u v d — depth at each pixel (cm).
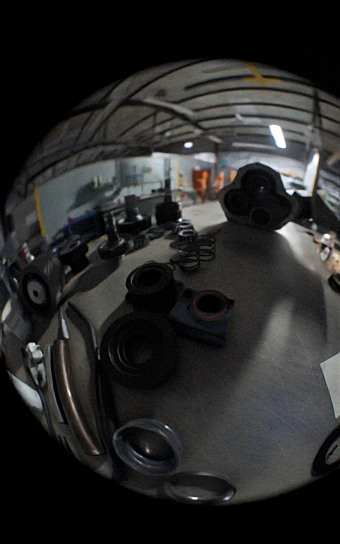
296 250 61.5
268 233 75.3
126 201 48.2
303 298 35.6
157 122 366.7
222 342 22.5
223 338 21.9
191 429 12.5
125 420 11.2
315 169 202.2
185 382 18.8
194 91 136.6
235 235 66.8
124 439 7.1
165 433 9.8
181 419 13.7
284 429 11.4
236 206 78.6
